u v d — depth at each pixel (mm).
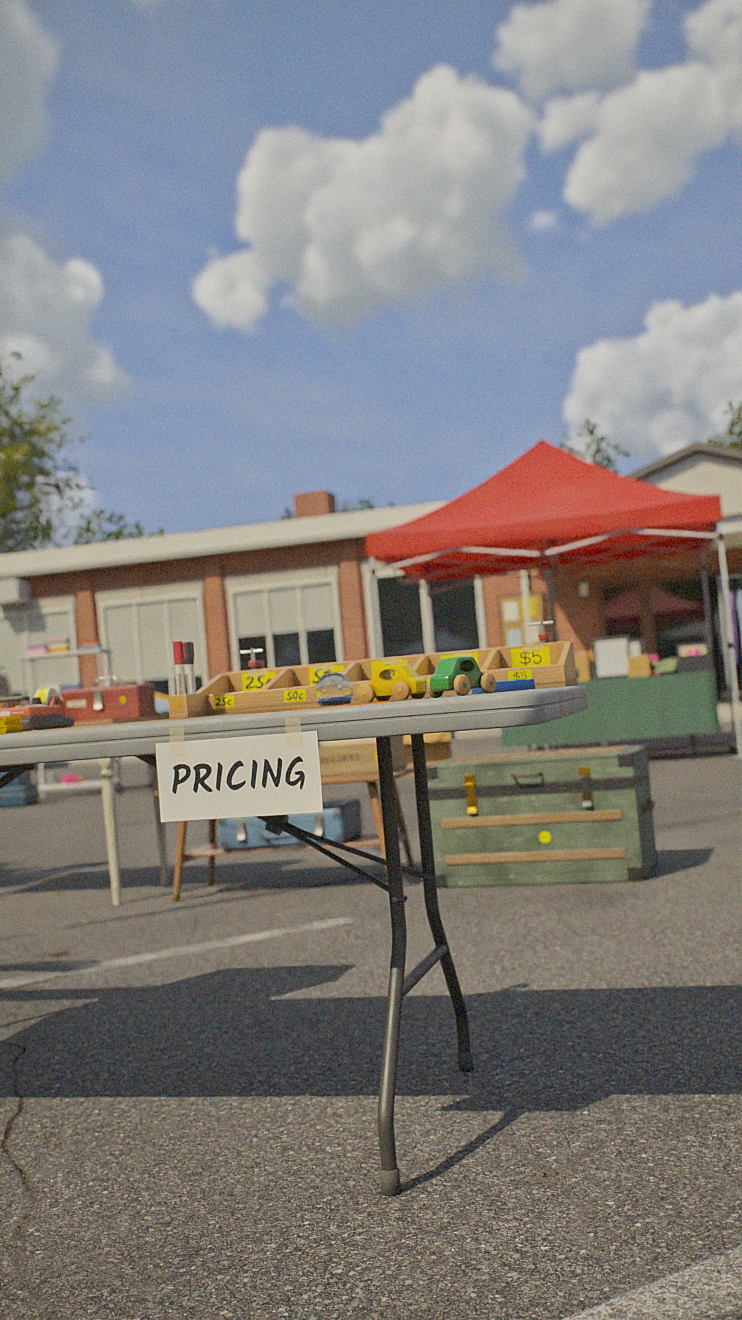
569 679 2430
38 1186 2112
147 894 5495
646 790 5041
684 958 3393
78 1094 2617
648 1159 2005
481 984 3291
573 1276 1632
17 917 5144
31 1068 2847
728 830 6002
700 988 3058
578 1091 2366
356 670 2605
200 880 5800
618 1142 2089
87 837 8474
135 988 3599
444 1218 1845
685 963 3334
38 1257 1829
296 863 6134
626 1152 2042
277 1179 2053
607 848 4772
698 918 3926
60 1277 1757
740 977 3133
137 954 4116
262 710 2486
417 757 2391
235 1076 2650
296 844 5156
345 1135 2234
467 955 3666
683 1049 2574
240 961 3859
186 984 3595
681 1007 2899
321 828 5118
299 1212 1912
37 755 2037
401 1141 2180
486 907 4446
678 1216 1785
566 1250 1708
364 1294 1631
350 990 3348
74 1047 3000
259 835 5182
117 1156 2225
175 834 8158
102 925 4761
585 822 4798
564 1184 1933
